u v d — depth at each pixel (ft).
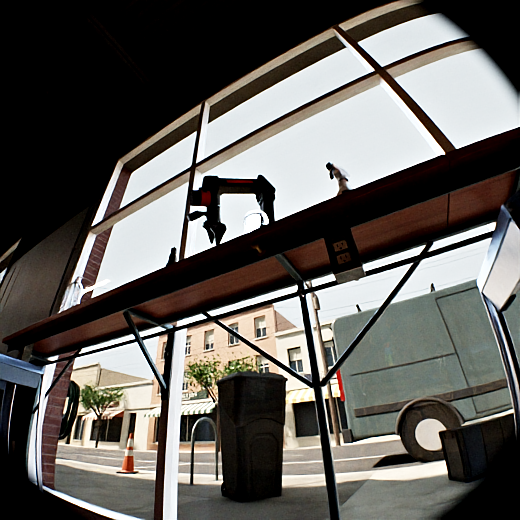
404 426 11.693
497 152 1.865
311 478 10.954
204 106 8.367
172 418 3.598
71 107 10.685
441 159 1.990
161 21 8.486
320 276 3.113
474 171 1.956
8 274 11.374
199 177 6.565
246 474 7.629
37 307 7.551
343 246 2.260
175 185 6.944
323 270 3.093
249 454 7.951
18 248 12.260
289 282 3.243
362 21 6.773
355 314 15.453
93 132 11.798
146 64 9.573
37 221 12.815
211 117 9.267
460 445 5.872
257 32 9.070
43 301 7.497
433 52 4.469
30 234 12.373
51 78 9.403
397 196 2.208
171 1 7.961
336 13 7.328
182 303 3.672
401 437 11.532
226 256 2.829
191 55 9.587
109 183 9.451
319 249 2.817
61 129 11.451
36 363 6.043
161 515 2.887
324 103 5.387
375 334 14.387
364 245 2.801
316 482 9.825
